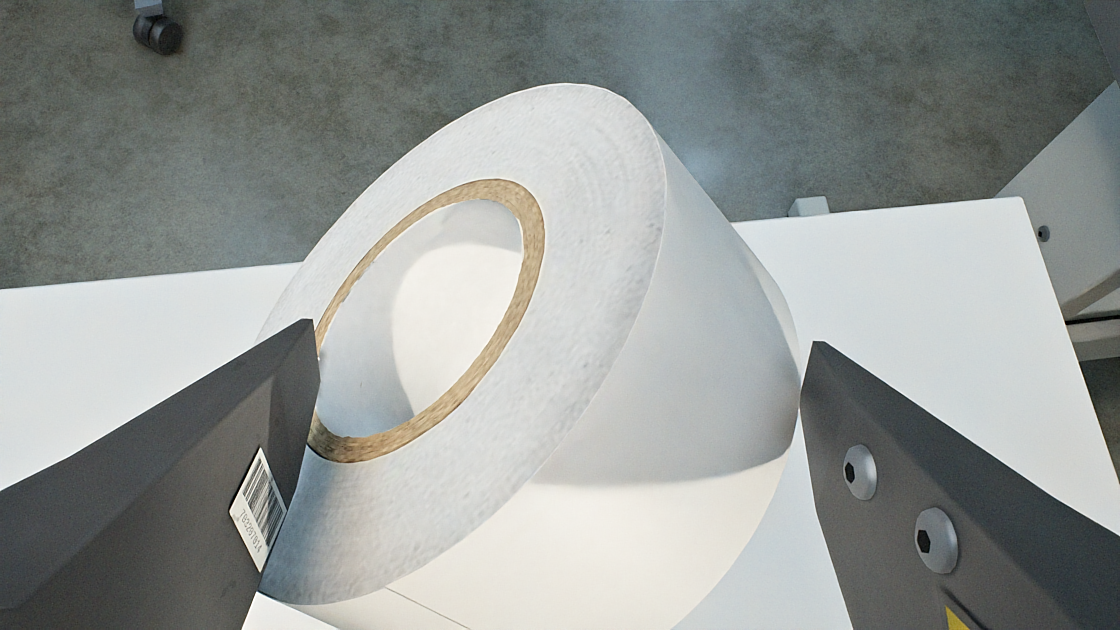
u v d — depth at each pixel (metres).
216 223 1.253
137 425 0.087
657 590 0.106
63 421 0.355
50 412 0.357
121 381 0.362
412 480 0.101
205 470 0.087
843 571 0.103
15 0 1.379
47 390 0.360
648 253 0.097
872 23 1.406
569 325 0.099
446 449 0.101
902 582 0.090
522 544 0.094
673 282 0.098
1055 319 0.382
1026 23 1.414
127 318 0.371
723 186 1.296
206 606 0.090
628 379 0.093
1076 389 0.371
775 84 1.361
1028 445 0.362
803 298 0.383
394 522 0.099
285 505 0.107
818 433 0.110
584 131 0.120
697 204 0.109
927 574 0.085
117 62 1.344
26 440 0.352
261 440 0.098
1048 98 1.365
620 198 0.106
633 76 1.359
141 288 0.376
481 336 0.152
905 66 1.379
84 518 0.072
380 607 0.098
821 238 0.393
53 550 0.069
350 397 0.134
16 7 1.374
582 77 1.356
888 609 0.093
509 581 0.097
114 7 1.379
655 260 0.096
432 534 0.094
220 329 0.371
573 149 0.119
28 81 1.328
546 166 0.121
